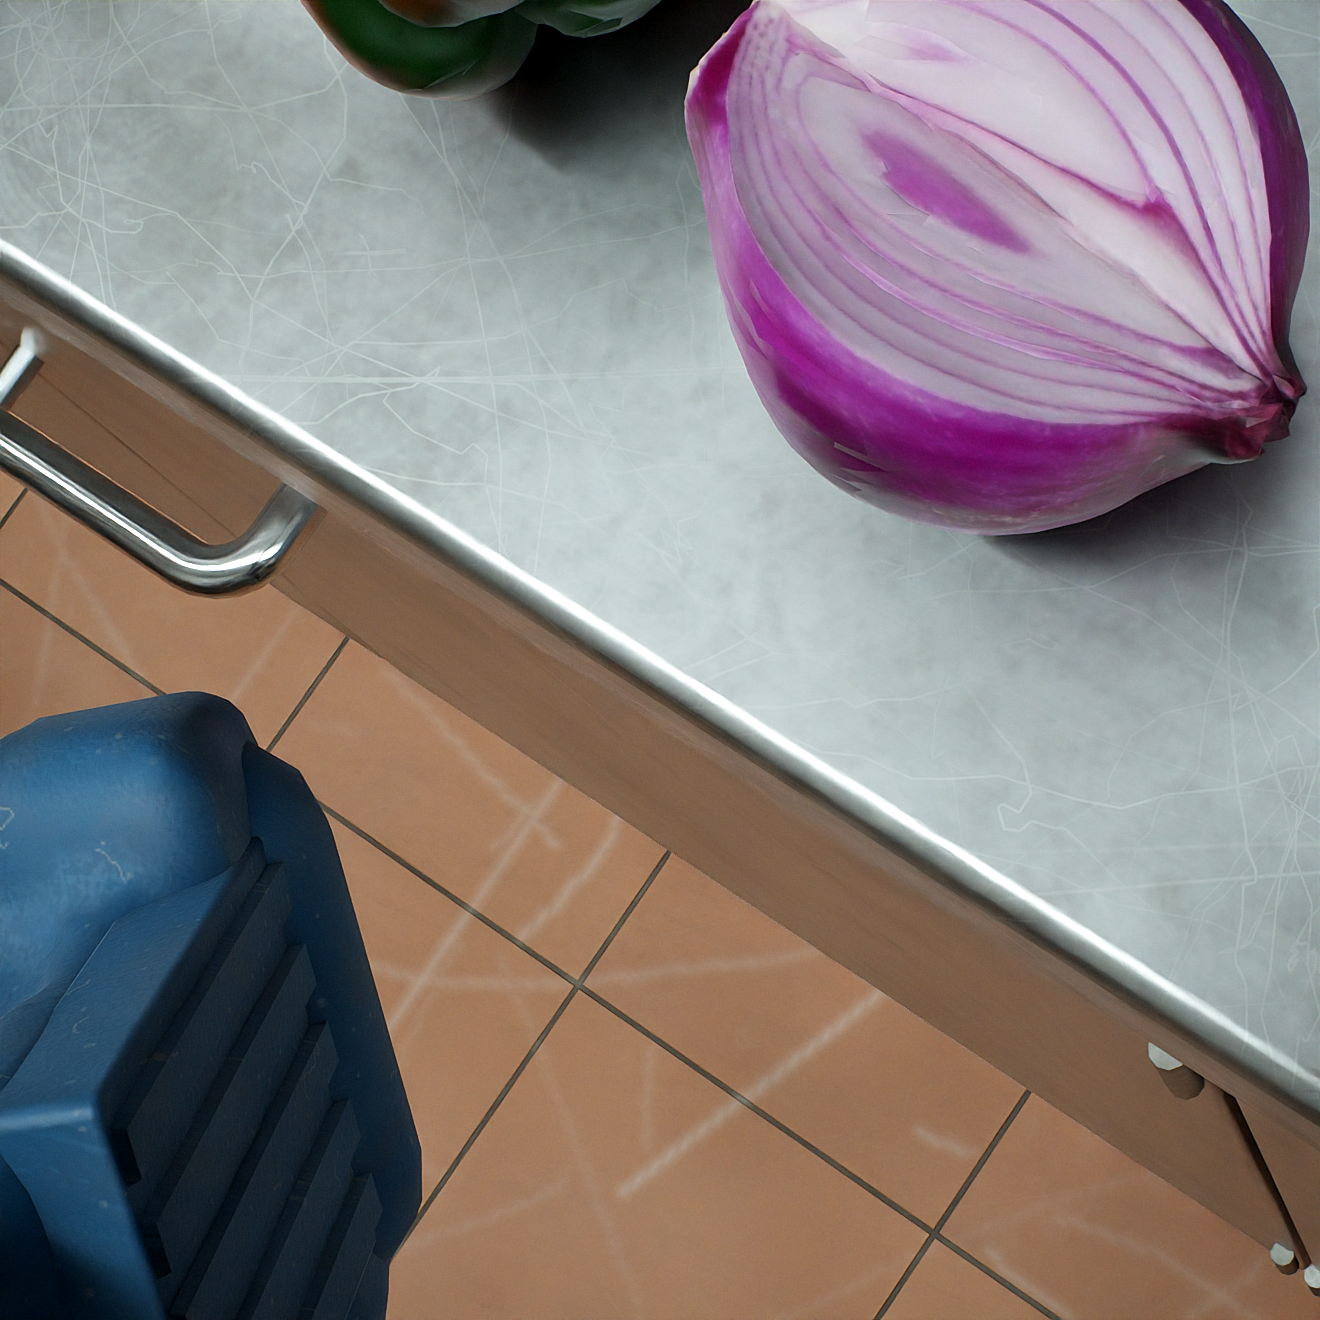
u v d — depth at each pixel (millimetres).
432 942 1331
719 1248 1256
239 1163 139
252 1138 141
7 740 149
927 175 330
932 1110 1249
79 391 888
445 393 389
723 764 398
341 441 391
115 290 407
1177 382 318
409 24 368
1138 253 325
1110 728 352
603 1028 1298
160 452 911
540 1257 1275
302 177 405
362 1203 154
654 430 380
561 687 750
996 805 353
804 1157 1258
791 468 373
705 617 370
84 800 145
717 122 334
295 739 1379
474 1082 1306
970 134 333
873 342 313
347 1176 155
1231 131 314
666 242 387
